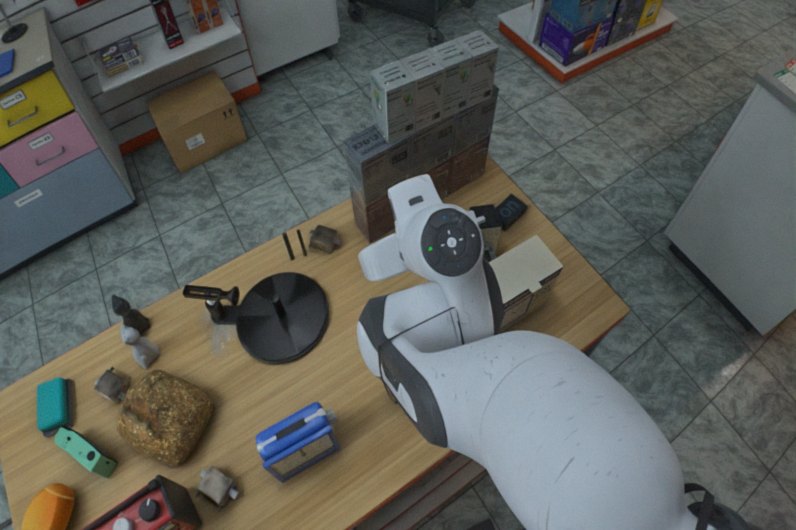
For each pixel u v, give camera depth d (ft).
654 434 0.827
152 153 8.308
